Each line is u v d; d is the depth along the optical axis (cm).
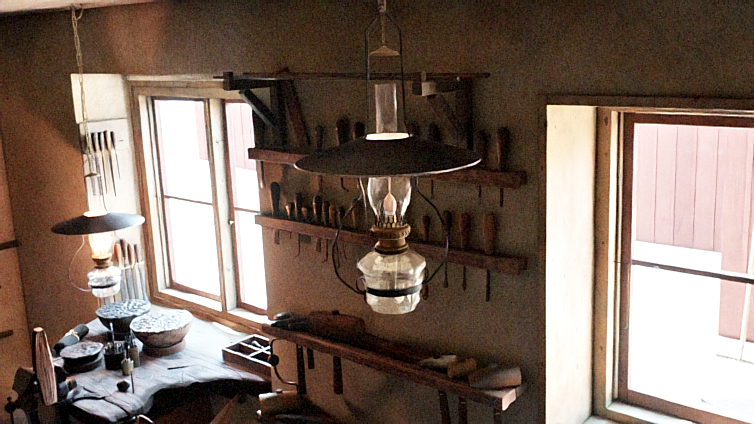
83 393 308.1
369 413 277.1
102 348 353.1
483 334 237.4
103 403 298.7
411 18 233.4
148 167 399.0
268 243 296.5
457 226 236.4
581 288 236.8
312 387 295.1
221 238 367.9
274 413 299.6
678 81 185.6
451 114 217.2
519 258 221.5
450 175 227.9
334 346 261.4
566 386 235.3
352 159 142.6
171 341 339.8
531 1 206.7
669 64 186.2
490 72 218.9
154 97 394.1
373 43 244.8
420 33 232.3
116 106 390.0
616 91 196.0
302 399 286.8
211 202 367.5
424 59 233.0
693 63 182.6
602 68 197.3
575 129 222.8
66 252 405.5
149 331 335.0
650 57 188.9
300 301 290.5
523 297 225.5
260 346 342.8
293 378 301.6
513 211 222.4
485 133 221.8
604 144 233.3
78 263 399.1
